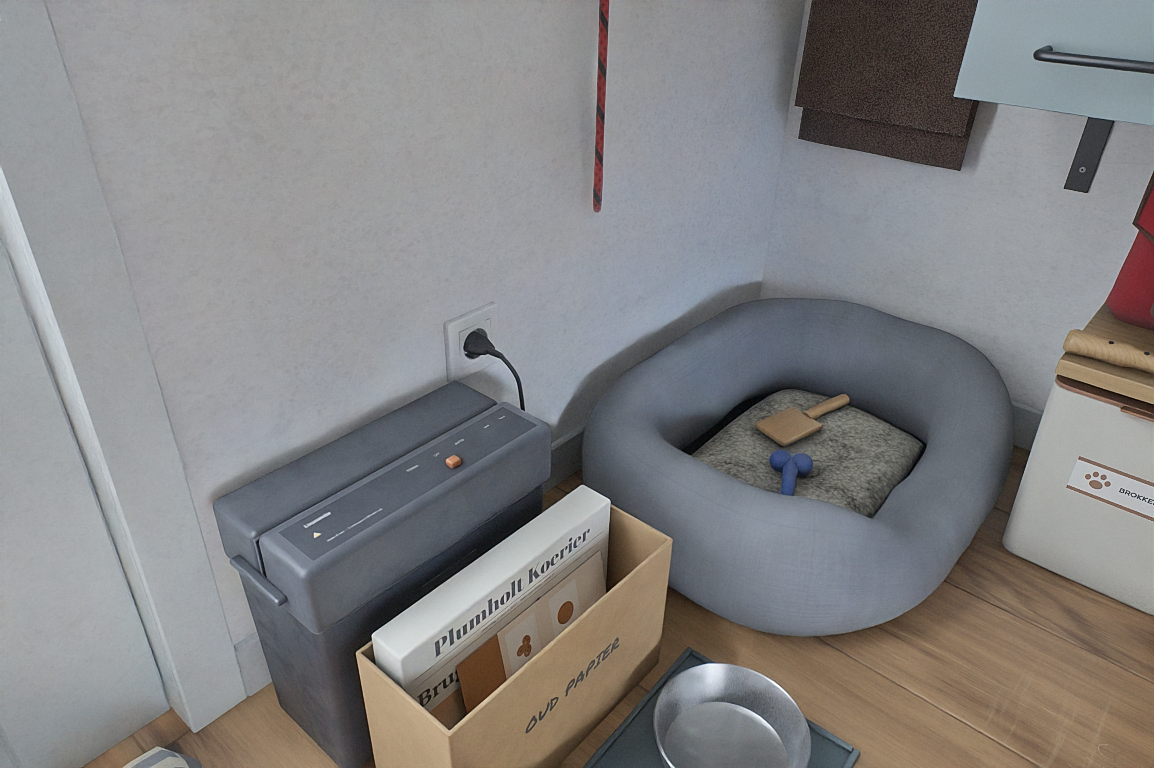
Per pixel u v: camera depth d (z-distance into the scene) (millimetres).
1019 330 1284
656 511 975
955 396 1206
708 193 1290
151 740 865
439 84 821
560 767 845
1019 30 855
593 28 961
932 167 1275
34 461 685
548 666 748
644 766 845
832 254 1440
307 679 785
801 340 1362
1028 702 928
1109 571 1050
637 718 892
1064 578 1095
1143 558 1016
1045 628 1020
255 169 707
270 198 726
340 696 768
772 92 1329
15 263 623
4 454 666
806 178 1418
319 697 783
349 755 817
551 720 793
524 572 801
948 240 1301
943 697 930
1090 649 994
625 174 1108
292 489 771
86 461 722
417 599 800
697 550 948
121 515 718
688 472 966
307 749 858
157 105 630
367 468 800
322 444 872
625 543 912
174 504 752
